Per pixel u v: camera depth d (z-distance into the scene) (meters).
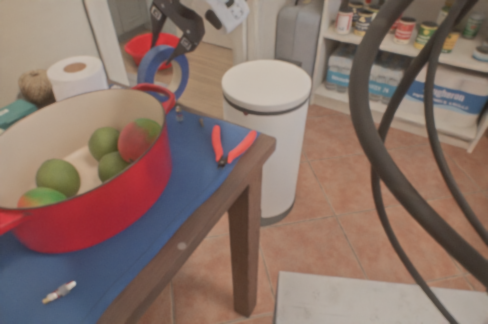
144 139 0.522
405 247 1.377
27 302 0.445
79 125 0.617
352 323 0.473
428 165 1.717
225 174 0.611
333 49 2.077
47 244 0.467
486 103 1.806
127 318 0.431
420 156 1.766
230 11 0.511
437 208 1.519
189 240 0.513
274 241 1.402
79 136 0.628
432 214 0.119
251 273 0.983
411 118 1.852
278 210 1.461
